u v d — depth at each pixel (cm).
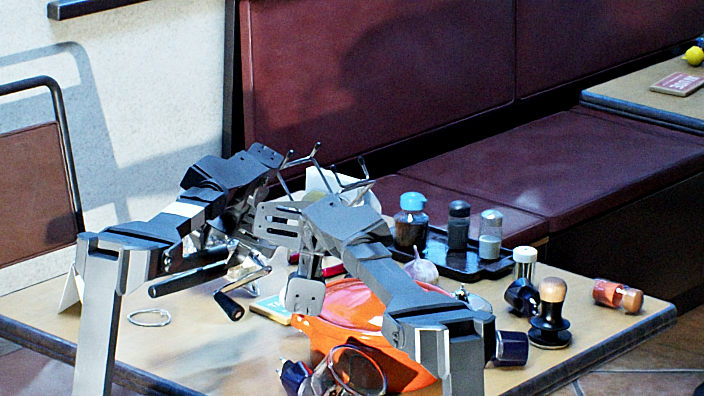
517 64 490.6
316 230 252.6
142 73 403.6
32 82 359.6
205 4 413.0
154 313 306.0
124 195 407.9
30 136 359.2
